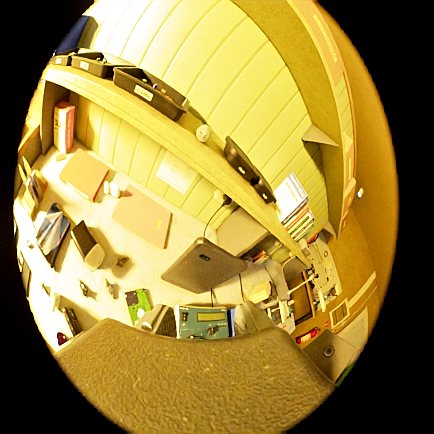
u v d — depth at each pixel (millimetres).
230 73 291
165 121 202
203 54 253
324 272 1482
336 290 1027
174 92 291
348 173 280
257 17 136
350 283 876
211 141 324
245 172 326
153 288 337
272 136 413
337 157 270
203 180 527
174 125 218
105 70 120
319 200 635
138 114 174
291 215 429
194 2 128
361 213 854
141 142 406
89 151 358
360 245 879
